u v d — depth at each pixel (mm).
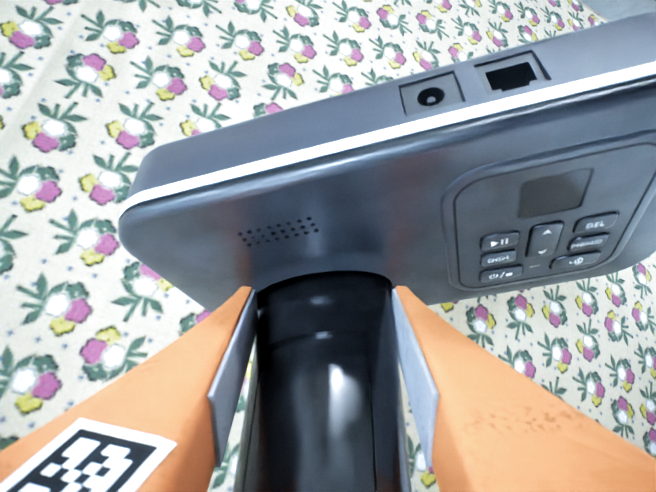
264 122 109
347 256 123
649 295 319
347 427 98
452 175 96
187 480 70
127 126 203
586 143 89
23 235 173
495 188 100
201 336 103
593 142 89
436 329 108
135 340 178
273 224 108
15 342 162
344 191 99
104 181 192
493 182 98
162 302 187
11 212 174
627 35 89
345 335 118
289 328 122
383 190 99
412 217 109
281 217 106
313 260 124
